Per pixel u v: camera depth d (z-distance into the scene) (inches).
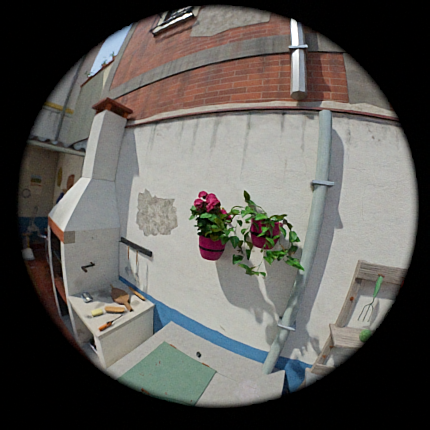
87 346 48.01
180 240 50.83
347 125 31.02
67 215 47.78
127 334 44.58
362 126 29.38
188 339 45.22
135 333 48.03
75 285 47.36
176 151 52.24
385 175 27.41
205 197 38.57
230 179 43.96
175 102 55.99
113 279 63.66
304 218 35.80
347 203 31.54
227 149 44.45
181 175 51.05
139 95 66.55
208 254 38.40
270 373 33.90
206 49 50.29
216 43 48.97
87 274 52.12
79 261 49.05
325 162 30.53
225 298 43.92
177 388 27.17
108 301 50.04
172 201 52.34
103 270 58.84
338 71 32.16
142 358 33.96
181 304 50.73
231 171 43.87
